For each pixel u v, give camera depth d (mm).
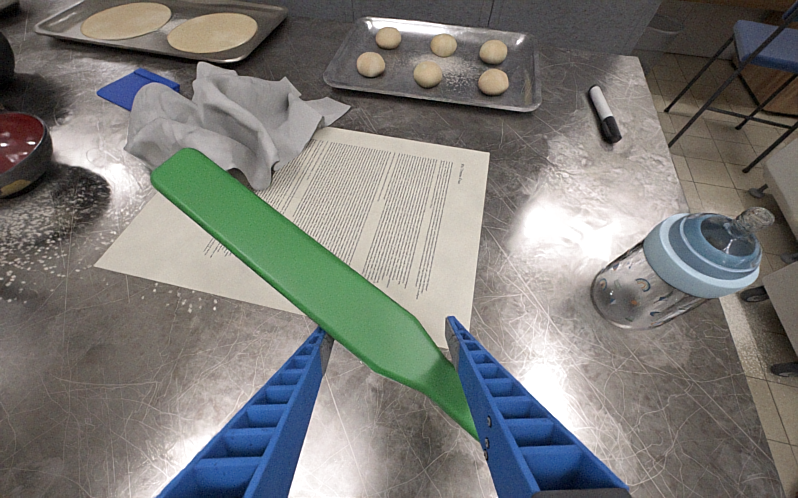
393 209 384
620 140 447
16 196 386
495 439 94
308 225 370
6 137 405
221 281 330
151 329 302
